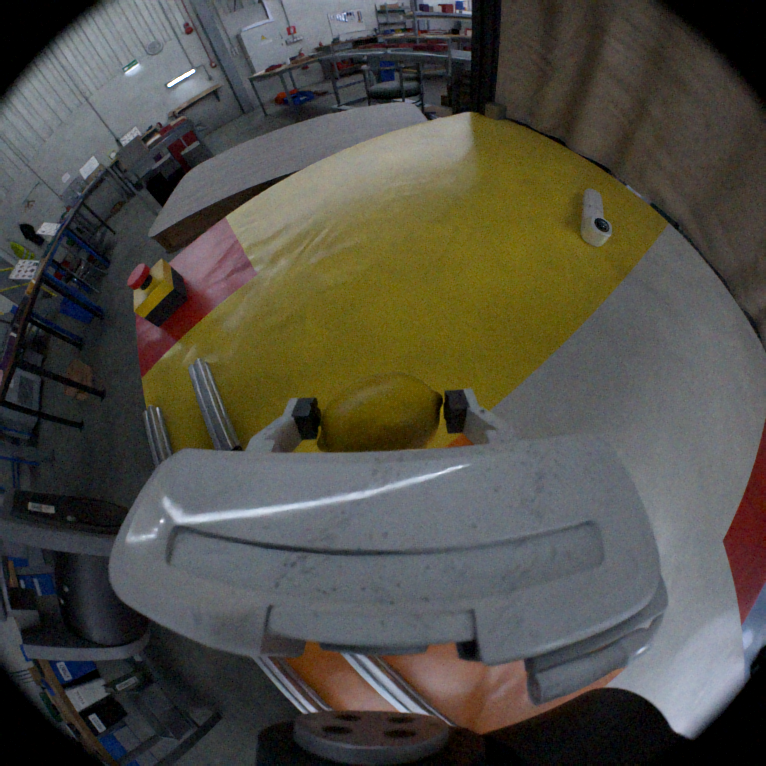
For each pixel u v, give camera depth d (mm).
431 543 65
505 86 331
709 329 199
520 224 283
